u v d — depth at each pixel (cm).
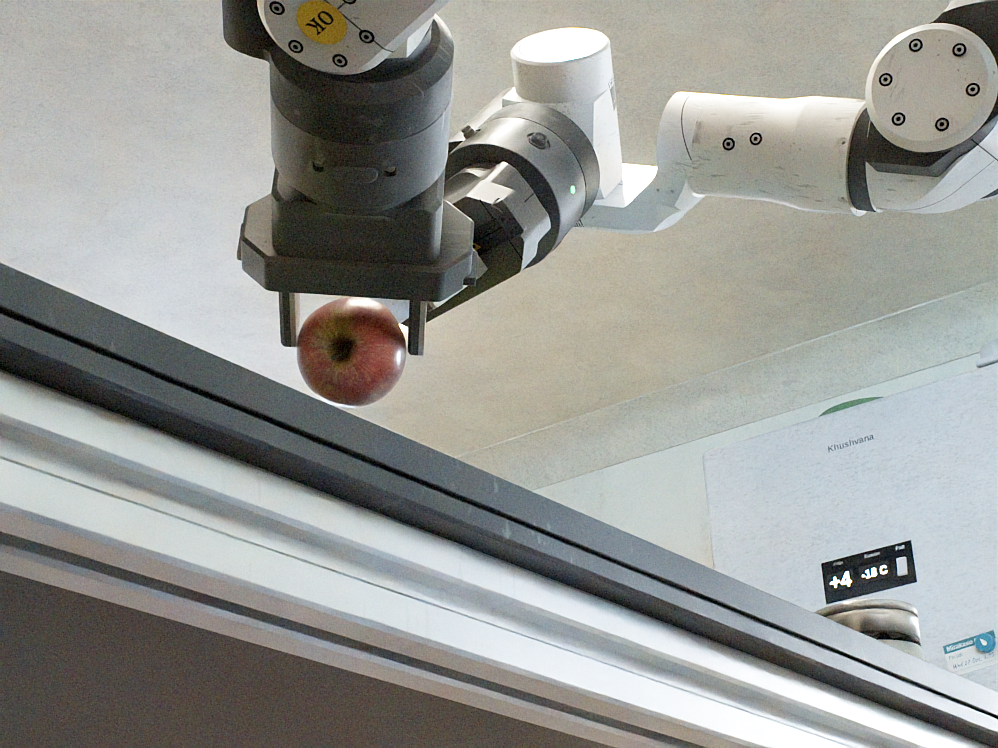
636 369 434.4
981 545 326.2
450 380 435.0
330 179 95.7
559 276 392.1
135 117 331.9
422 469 59.2
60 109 328.6
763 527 352.5
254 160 346.4
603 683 65.6
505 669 61.7
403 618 58.1
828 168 121.0
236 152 343.7
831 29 317.9
